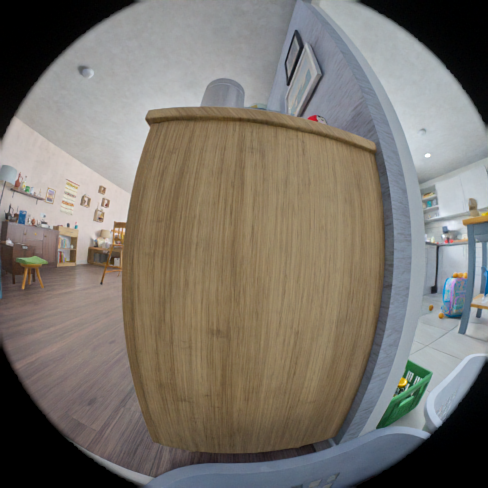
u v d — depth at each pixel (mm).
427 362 475
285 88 906
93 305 1098
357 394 227
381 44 545
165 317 210
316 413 218
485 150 750
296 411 215
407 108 1116
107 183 3833
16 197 1143
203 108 226
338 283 236
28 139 1055
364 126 281
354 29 519
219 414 203
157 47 812
